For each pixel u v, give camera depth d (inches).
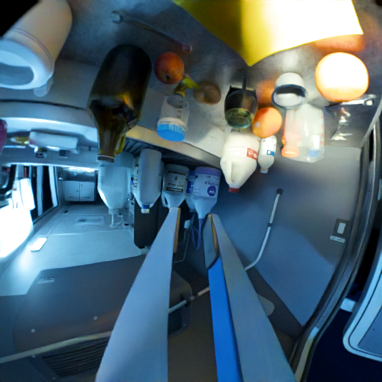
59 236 37.18
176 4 2.77
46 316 7.16
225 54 6.88
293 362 11.81
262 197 26.43
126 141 13.77
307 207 20.11
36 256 22.75
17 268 15.48
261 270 24.82
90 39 3.83
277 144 22.12
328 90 5.09
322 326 14.72
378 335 9.02
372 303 11.96
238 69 8.26
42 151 11.06
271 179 25.29
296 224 21.22
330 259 16.53
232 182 18.66
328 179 17.75
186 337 17.64
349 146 13.81
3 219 14.87
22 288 12.53
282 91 9.07
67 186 76.19
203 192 25.52
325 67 4.14
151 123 13.30
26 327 4.56
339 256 15.60
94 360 8.41
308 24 2.51
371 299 12.21
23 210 25.37
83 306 10.81
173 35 5.26
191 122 16.96
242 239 28.82
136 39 5.18
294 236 21.25
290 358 13.51
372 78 3.36
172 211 2.92
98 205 100.32
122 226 63.69
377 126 10.26
